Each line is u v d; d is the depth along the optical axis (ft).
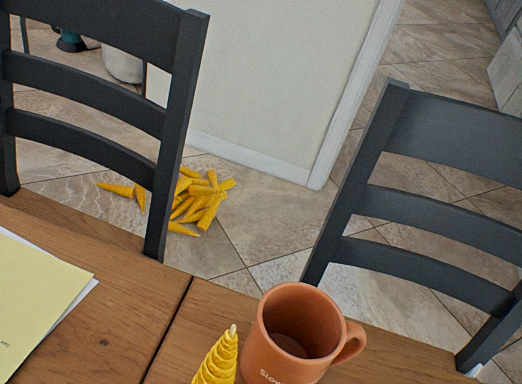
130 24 2.257
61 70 2.517
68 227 2.964
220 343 1.029
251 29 5.049
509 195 7.173
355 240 2.526
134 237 3.020
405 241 5.843
